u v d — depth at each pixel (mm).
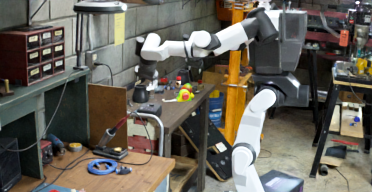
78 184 1562
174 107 2441
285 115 5108
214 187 3255
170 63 3695
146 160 1826
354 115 3775
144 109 2173
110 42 2543
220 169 3387
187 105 2494
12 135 1537
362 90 3379
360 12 3328
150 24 3132
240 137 2307
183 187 2766
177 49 1941
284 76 2153
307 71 5357
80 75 1760
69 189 1513
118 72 2724
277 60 2091
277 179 3195
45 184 1518
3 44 1472
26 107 1416
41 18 1820
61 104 1897
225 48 1925
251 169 2389
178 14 3725
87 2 1253
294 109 5370
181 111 2379
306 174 3573
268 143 4206
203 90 2837
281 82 2159
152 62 2025
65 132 1934
